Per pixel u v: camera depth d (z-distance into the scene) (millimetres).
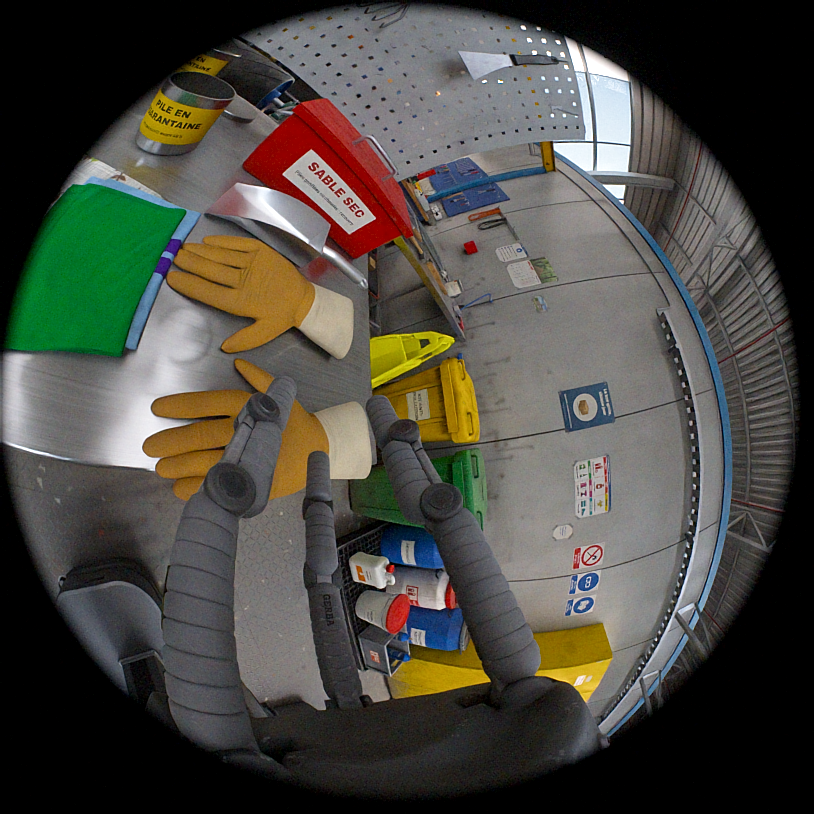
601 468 1107
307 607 895
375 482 1368
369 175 217
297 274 209
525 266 1574
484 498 1145
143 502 409
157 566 355
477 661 861
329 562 84
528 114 154
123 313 65
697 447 597
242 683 64
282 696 387
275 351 219
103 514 228
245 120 106
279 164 165
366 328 400
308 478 126
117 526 268
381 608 971
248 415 72
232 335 166
